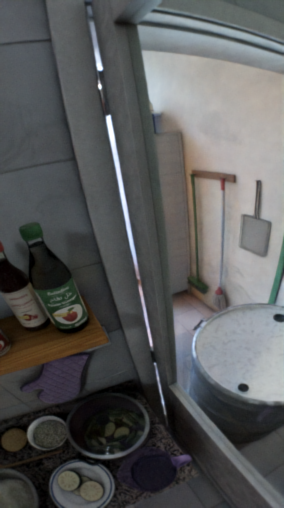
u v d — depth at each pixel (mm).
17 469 510
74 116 340
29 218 406
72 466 519
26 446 593
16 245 418
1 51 246
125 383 777
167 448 580
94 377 703
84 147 373
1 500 390
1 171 348
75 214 440
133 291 572
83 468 517
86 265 503
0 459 538
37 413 668
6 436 596
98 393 744
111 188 430
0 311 463
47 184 391
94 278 524
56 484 460
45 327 433
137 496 438
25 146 344
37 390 629
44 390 604
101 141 379
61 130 355
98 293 548
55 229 437
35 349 380
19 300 377
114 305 586
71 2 228
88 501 419
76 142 364
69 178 402
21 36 244
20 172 362
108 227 466
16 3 208
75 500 421
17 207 388
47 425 647
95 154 387
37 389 626
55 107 331
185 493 845
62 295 363
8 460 538
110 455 484
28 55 266
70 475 479
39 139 348
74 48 277
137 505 801
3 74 269
